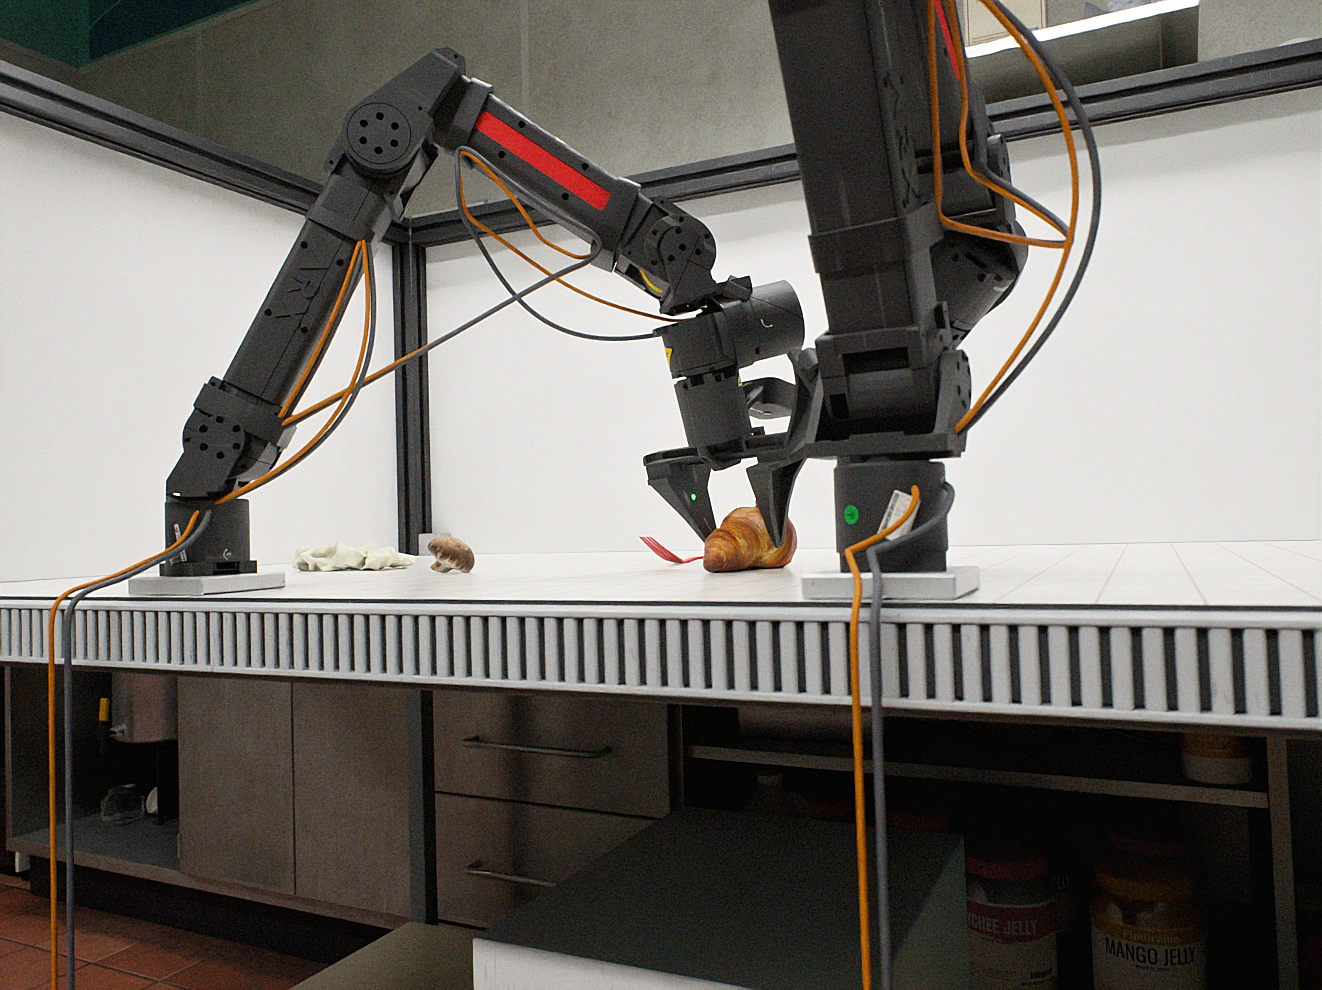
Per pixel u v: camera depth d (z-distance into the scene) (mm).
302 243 792
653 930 801
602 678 548
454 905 1779
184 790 2107
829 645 494
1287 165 1159
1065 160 1263
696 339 832
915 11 528
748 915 826
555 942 784
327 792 1922
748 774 1835
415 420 1652
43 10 3333
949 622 465
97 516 1188
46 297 1144
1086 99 1225
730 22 2321
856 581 480
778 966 730
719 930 797
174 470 756
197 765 2090
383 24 2807
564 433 1572
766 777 1647
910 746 1563
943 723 1726
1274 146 1165
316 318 789
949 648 466
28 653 759
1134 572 680
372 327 771
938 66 610
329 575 1015
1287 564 716
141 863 2203
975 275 687
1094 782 1346
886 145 511
